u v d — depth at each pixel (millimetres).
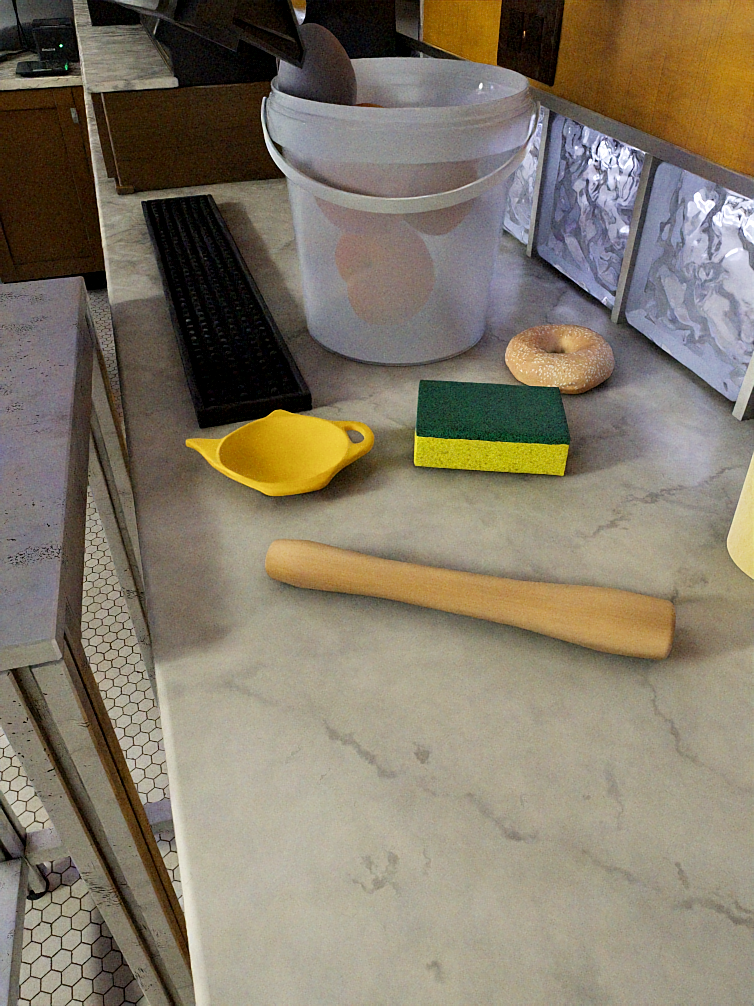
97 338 707
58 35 2681
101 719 430
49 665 360
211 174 997
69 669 370
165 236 846
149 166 968
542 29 681
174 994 639
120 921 526
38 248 2868
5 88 2506
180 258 769
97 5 1254
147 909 526
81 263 2942
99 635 1648
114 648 1620
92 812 452
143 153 957
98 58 1023
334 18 933
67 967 1140
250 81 948
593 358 579
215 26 438
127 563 844
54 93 2582
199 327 664
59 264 2919
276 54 482
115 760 455
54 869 1254
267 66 942
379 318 637
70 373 542
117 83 900
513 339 615
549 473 500
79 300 639
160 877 550
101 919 1193
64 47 2707
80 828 447
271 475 496
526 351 591
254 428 523
